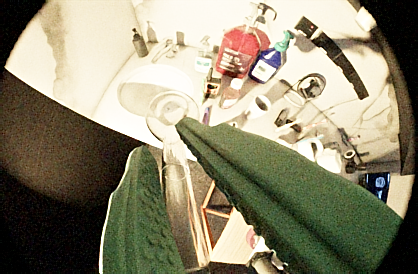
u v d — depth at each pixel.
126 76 0.499
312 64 0.333
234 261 0.434
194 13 0.321
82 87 0.310
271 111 0.517
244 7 0.237
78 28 0.117
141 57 0.507
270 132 0.499
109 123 0.447
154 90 0.655
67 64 0.177
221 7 0.266
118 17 0.243
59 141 0.271
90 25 0.155
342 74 0.242
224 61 0.433
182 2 0.262
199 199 1.340
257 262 0.255
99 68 0.353
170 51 0.474
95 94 0.408
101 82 0.411
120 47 0.396
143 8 0.281
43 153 0.185
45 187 0.188
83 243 0.463
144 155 0.057
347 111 0.387
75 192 0.397
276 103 0.528
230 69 0.468
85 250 0.459
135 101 0.615
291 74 0.472
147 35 0.482
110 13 0.189
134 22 0.351
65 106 0.260
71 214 0.343
